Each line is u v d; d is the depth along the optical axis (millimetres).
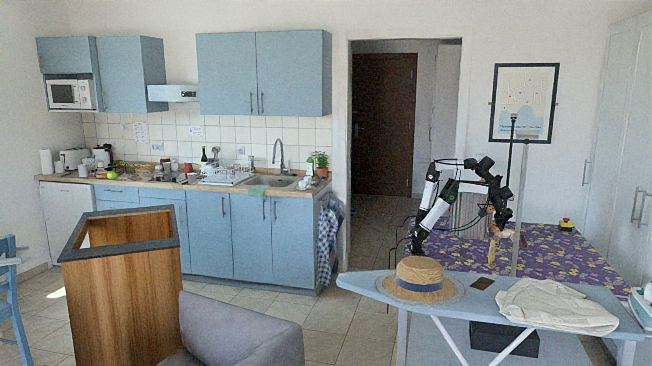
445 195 2397
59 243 3991
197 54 3551
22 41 3706
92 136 4375
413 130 6366
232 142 3997
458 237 2725
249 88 3501
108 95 3850
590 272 2221
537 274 2198
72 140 4266
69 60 3780
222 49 3487
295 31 3308
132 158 4311
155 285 2150
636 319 1573
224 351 1834
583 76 3168
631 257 2485
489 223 2727
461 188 2403
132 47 3687
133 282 2108
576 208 3374
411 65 6187
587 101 3196
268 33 3364
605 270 2245
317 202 3405
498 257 2413
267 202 3393
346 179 3798
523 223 2996
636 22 2579
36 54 3839
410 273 1726
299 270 3452
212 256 3632
